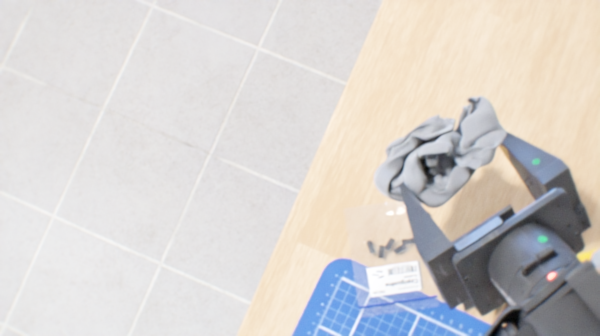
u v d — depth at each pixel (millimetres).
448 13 1160
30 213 2021
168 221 2014
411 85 1146
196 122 2048
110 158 2038
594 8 1159
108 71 2070
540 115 1137
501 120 1137
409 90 1145
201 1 2093
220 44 2076
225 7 2090
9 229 2015
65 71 2071
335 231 1118
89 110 2056
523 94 1142
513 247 871
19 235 2013
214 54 2073
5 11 2097
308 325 1097
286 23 2082
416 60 1151
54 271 1999
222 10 2089
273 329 1100
